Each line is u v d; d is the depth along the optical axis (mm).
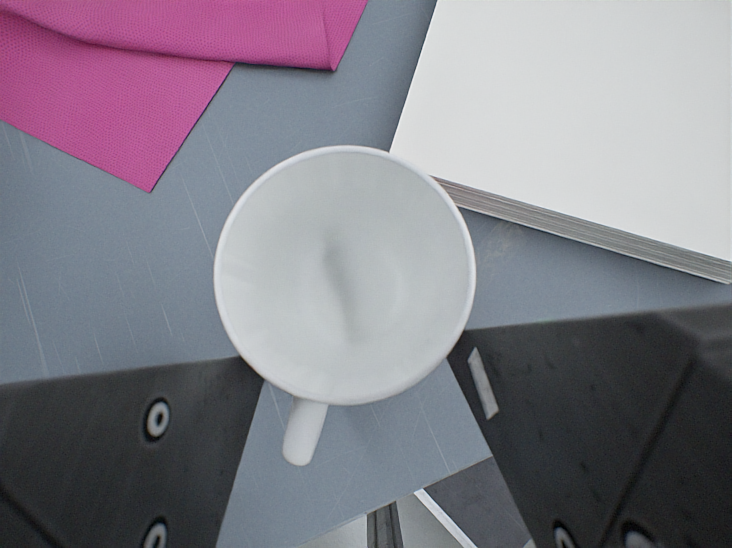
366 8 218
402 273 184
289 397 182
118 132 205
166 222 197
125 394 51
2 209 199
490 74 178
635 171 169
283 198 123
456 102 175
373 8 218
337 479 176
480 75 178
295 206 136
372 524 497
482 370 87
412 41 214
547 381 57
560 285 190
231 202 199
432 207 114
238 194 200
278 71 212
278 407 181
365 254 188
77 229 197
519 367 67
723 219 165
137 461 52
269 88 210
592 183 168
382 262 187
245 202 103
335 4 217
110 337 188
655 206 166
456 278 112
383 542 439
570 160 170
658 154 170
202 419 73
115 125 206
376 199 144
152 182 200
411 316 169
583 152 170
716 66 177
